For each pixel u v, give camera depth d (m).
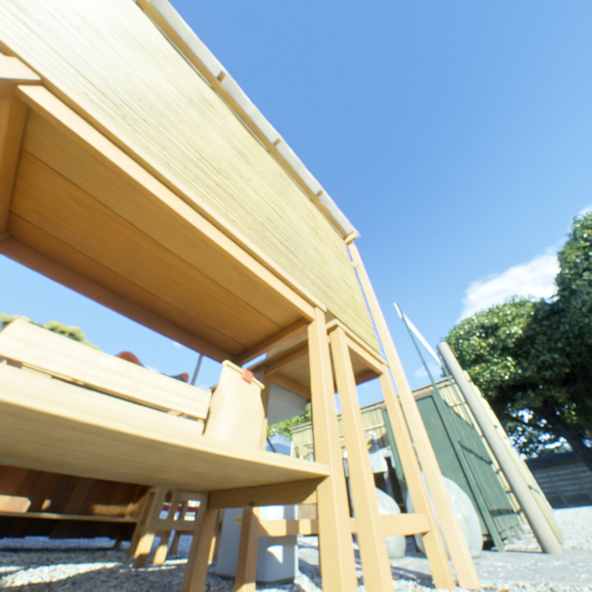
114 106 0.493
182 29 1.118
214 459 0.330
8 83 0.336
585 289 9.608
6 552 1.037
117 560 1.015
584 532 1.438
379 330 1.211
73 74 0.437
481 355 14.899
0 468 1.300
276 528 0.690
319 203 1.728
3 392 0.187
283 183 1.360
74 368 0.367
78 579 0.657
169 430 0.274
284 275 0.714
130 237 0.609
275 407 1.120
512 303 16.315
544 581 0.538
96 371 0.387
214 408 0.550
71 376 0.358
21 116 0.403
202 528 0.584
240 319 0.846
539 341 13.063
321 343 0.690
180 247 0.635
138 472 0.429
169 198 0.507
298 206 1.340
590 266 9.705
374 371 1.069
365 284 1.488
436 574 0.565
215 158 0.772
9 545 1.274
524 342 13.726
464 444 1.538
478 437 2.195
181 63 1.068
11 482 1.304
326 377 0.612
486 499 1.247
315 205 1.829
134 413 0.395
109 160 0.430
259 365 1.042
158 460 0.342
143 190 0.472
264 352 0.914
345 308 1.012
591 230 10.846
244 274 0.704
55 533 1.330
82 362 0.379
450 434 1.402
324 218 1.772
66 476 1.493
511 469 1.065
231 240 0.619
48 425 0.230
